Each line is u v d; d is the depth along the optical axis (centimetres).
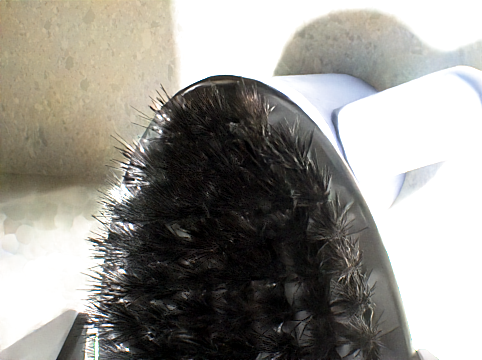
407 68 52.2
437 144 45.4
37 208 66.0
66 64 65.2
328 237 19.7
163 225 19.4
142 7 61.1
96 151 65.0
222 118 19.6
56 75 65.9
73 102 65.4
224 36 58.2
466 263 52.0
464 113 44.4
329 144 20.8
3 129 69.4
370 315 20.7
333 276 20.8
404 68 52.3
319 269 21.0
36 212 65.9
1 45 68.2
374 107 47.0
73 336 19.7
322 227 19.0
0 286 68.9
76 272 64.9
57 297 66.2
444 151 45.6
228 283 19.4
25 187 65.9
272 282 19.5
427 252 53.2
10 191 67.0
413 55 51.9
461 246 52.1
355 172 48.0
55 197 65.6
